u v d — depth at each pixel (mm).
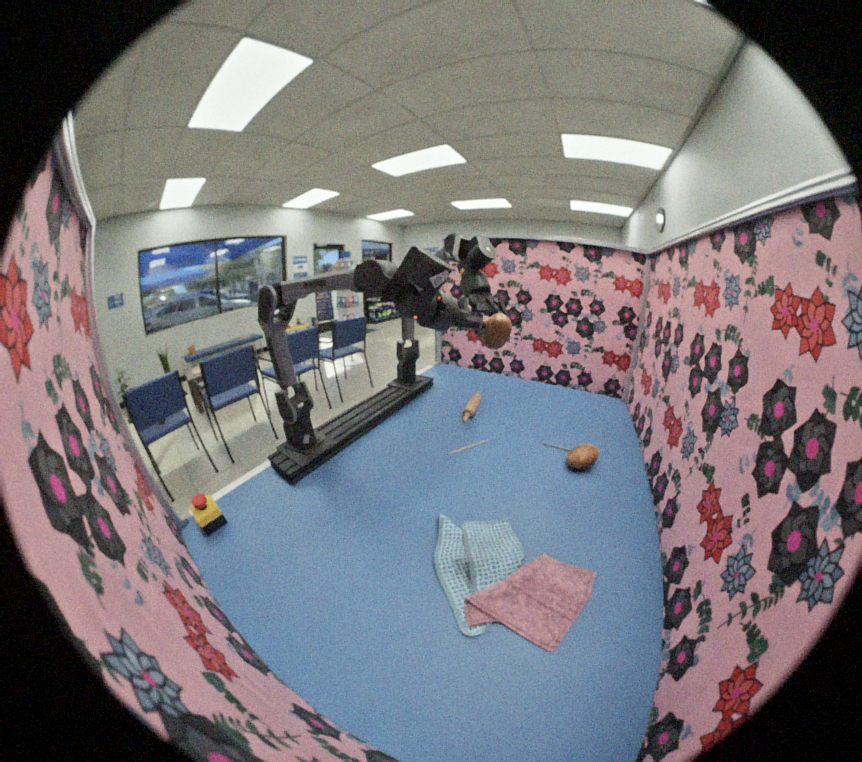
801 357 103
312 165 2393
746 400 226
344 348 2815
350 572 377
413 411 961
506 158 2479
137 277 1831
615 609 271
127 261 1582
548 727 101
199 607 152
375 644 252
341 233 5353
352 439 757
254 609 253
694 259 423
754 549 110
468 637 273
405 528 489
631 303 917
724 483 236
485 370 1360
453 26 512
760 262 172
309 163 2320
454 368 1399
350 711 132
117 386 1798
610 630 236
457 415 941
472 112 1534
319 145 1925
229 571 304
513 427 867
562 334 1115
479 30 534
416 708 153
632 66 473
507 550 411
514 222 5851
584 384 1137
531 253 1055
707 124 533
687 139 897
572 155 2041
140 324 2071
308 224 4498
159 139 595
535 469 665
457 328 1355
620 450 713
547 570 353
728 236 252
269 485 553
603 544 414
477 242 603
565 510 521
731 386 275
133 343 2006
